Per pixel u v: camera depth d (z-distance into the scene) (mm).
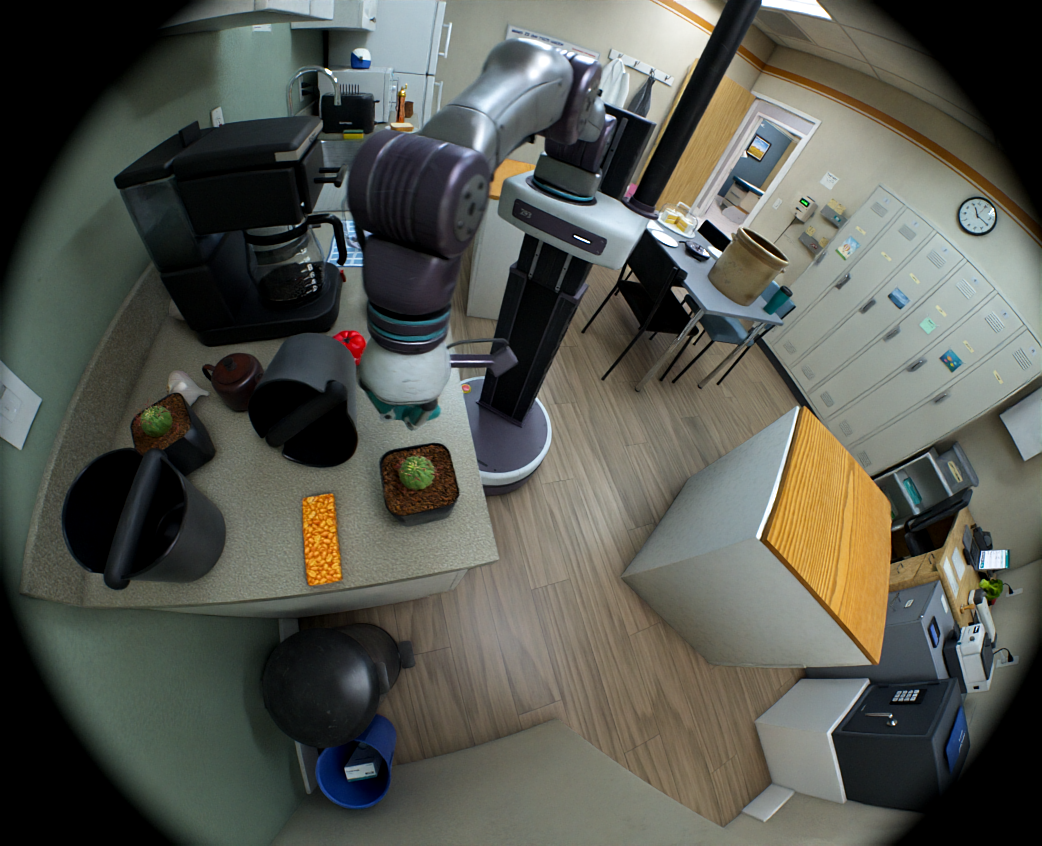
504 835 426
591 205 533
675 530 1296
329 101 1046
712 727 1084
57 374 228
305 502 386
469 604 1169
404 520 378
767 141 5626
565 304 861
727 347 2716
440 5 1137
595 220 500
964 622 846
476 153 139
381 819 497
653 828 361
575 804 493
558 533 1416
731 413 2213
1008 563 914
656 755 989
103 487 225
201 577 305
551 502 1487
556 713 1023
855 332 2040
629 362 2177
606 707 1069
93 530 204
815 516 823
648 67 2235
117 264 325
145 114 274
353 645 626
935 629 794
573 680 1103
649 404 2009
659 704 1109
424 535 423
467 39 1828
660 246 1431
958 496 1261
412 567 397
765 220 2863
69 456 239
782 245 2763
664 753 998
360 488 431
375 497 430
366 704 561
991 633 761
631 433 1839
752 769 988
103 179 241
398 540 410
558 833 409
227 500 363
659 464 1775
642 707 1092
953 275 1263
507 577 1261
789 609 775
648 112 2680
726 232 5233
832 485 926
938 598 912
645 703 1103
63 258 209
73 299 244
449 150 133
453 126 150
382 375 228
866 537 847
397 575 386
